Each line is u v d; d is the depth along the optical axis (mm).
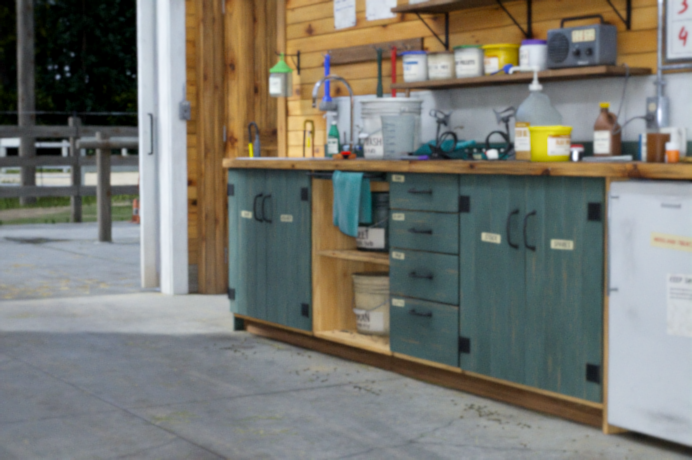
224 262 8391
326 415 4549
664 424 3979
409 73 5838
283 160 6029
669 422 3960
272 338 6401
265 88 8423
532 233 4499
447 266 4951
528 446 4067
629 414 4111
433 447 4057
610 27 4833
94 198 23695
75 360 5751
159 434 4253
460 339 4887
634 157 4866
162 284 8444
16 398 4876
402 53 5855
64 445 4099
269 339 6368
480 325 4781
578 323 4306
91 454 3977
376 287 5784
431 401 4795
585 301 4272
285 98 7272
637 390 4076
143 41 8373
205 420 4471
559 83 5242
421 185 5085
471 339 4833
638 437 4189
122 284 8982
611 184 4146
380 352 5432
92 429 4332
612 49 4844
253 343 6238
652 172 3949
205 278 8334
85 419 4493
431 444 4098
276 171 6145
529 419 4472
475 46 5446
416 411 4613
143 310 7529
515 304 4596
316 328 5930
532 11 5383
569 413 4479
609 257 4107
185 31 8296
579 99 5145
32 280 9275
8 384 5168
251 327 6609
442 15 5950
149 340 6346
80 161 16475
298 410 4637
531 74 5036
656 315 3991
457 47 5459
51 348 6100
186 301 7968
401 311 5243
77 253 11682
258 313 6365
